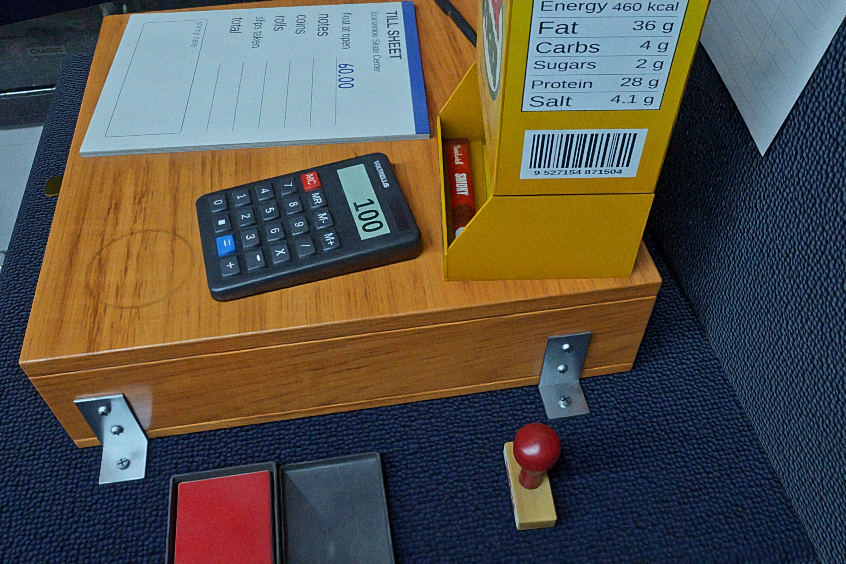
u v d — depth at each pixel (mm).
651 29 364
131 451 534
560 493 515
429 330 500
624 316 524
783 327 480
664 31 365
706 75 537
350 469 525
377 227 509
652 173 433
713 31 515
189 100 630
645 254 517
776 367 494
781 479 506
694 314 620
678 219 612
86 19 3006
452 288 497
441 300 490
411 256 511
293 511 504
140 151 590
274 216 518
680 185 601
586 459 533
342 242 502
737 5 482
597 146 417
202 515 491
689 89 565
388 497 514
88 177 574
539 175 433
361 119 611
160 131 602
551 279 502
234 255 500
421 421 554
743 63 483
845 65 391
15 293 639
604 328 531
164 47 686
